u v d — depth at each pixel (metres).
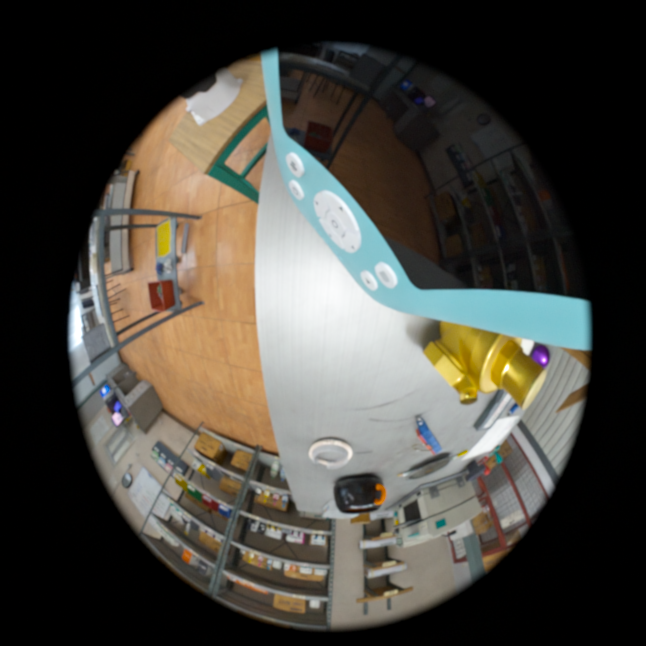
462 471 0.295
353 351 0.142
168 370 1.400
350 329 0.134
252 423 1.538
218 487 1.300
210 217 0.757
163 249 0.612
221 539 0.587
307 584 0.505
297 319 0.133
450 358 0.091
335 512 0.326
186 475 1.198
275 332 0.139
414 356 0.141
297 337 0.140
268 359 0.151
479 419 0.181
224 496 1.227
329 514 0.349
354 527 1.199
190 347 1.200
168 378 1.470
